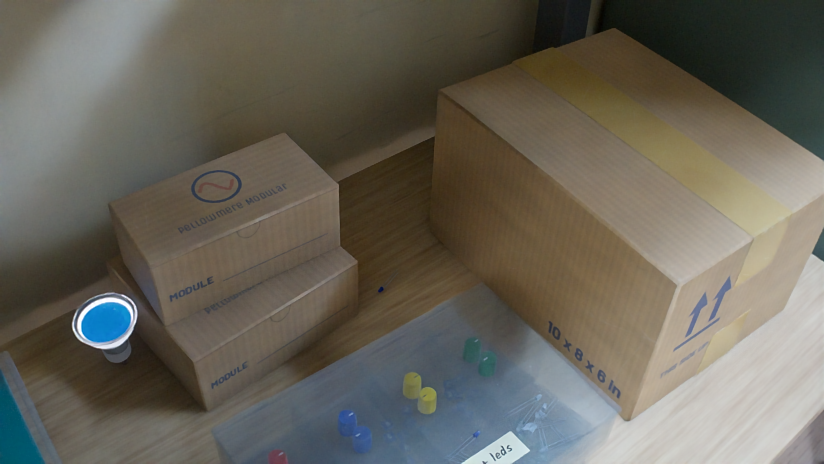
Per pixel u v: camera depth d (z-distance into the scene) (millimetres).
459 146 662
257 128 747
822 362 655
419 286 711
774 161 603
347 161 850
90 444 587
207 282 589
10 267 653
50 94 592
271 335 616
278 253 616
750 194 573
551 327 650
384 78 816
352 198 792
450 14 823
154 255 555
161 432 597
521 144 607
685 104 654
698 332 584
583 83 669
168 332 588
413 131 890
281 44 709
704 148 611
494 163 630
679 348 579
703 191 573
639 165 593
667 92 666
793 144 620
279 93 740
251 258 602
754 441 599
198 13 637
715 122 637
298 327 635
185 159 713
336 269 637
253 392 627
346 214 775
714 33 852
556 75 677
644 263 529
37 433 591
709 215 556
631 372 583
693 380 641
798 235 599
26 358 642
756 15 800
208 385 594
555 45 858
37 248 661
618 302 567
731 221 552
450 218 718
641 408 609
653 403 620
